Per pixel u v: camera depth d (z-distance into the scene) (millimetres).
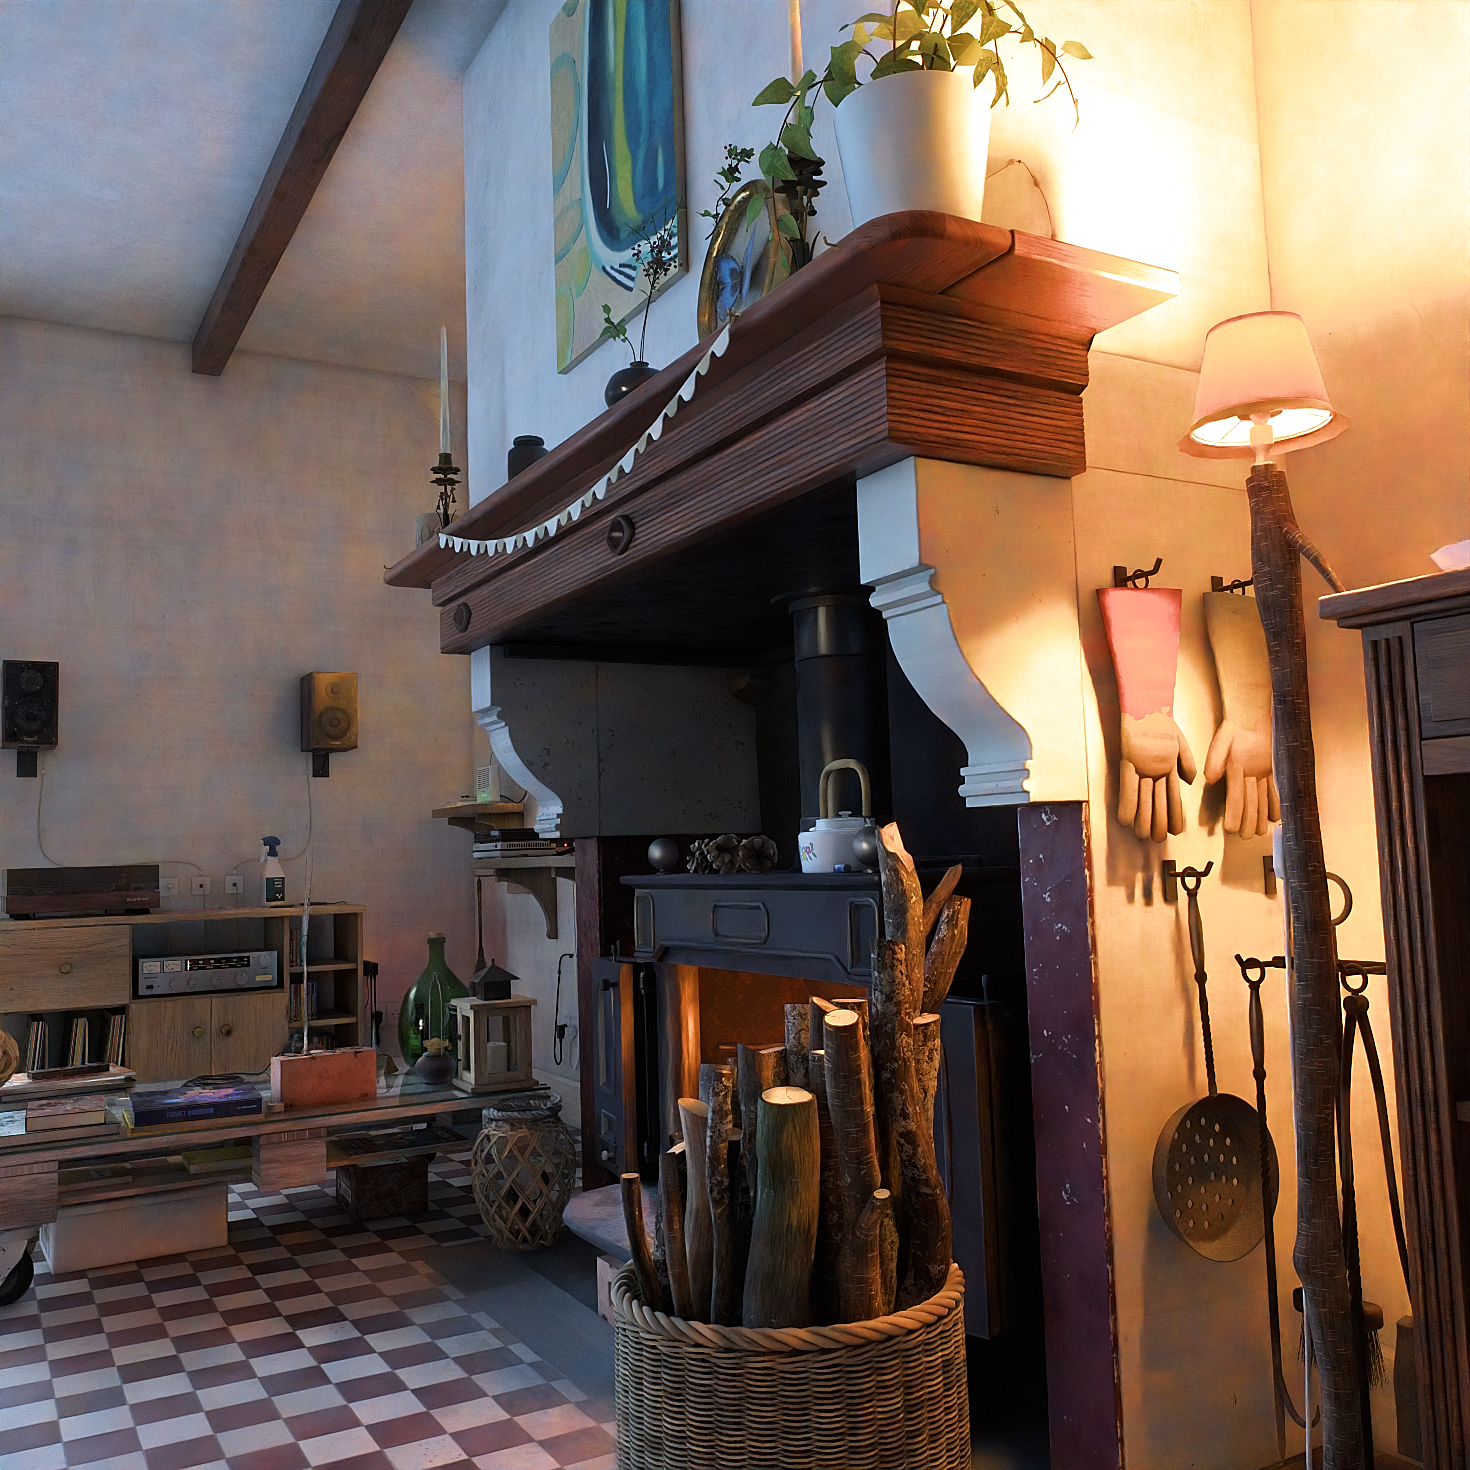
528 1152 2930
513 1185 2916
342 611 5074
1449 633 1290
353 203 3898
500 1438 1997
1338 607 1368
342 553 5094
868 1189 1419
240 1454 1973
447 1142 3207
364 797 5050
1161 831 1778
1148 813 1767
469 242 3209
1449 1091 1291
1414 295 1861
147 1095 2986
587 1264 2843
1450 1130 1287
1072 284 1635
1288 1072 1918
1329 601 1377
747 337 1768
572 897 4335
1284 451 1645
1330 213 1978
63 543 4625
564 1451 1947
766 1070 1526
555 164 2689
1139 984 1792
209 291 4457
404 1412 2104
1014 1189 2528
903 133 1525
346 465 5133
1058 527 1797
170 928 4679
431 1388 2197
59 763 4556
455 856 5201
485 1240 3049
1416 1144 1316
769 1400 1379
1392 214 1892
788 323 1726
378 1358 2339
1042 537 1781
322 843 4959
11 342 4603
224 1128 2868
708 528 2032
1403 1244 1540
